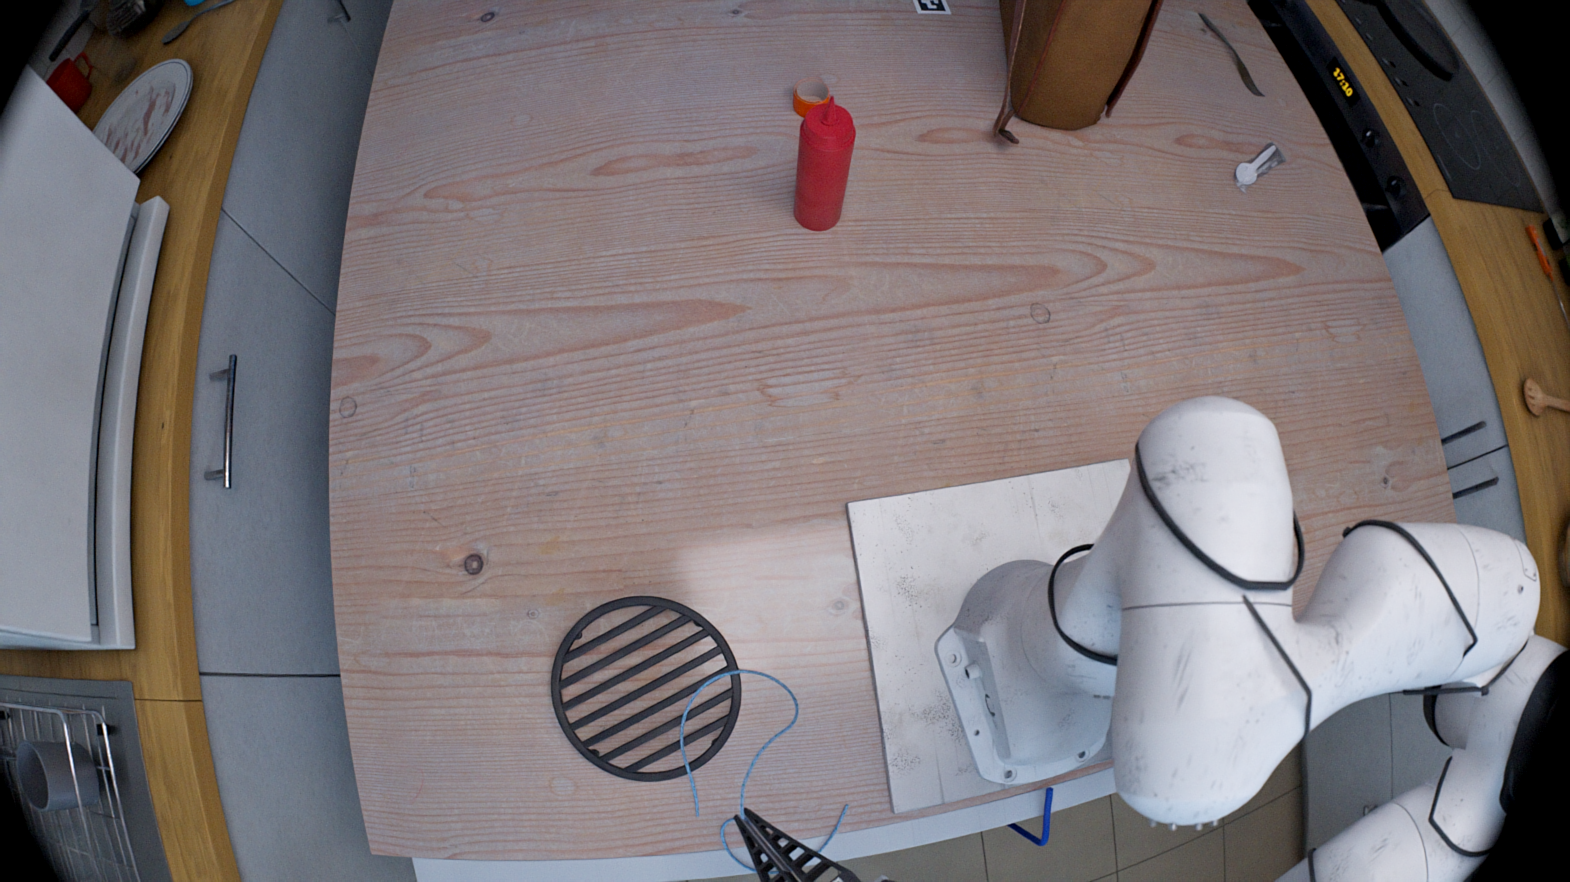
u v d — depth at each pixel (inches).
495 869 25.50
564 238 32.33
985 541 28.70
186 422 26.23
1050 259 32.45
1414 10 35.67
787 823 26.28
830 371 30.86
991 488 29.24
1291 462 30.17
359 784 26.03
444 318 31.31
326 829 31.18
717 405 30.42
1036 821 54.03
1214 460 14.20
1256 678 12.59
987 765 26.13
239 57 30.74
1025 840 53.61
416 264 32.02
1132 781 13.79
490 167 33.39
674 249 32.20
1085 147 34.29
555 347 30.99
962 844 53.63
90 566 21.33
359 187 33.23
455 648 27.74
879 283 31.92
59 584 17.93
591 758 26.14
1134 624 14.90
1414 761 35.94
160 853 20.08
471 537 28.90
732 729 26.56
